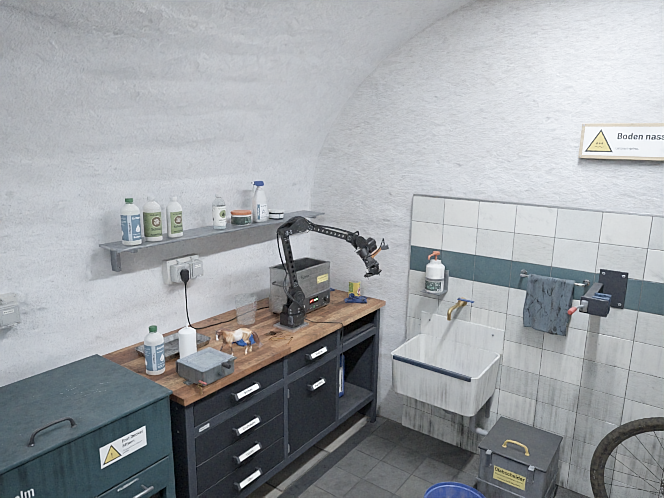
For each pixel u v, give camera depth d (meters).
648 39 2.190
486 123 2.665
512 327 2.723
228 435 2.203
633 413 2.436
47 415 1.676
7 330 2.011
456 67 2.702
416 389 2.691
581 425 2.592
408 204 3.010
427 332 3.024
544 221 2.534
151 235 2.284
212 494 2.174
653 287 2.300
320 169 3.356
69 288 2.179
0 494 1.415
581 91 2.374
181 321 2.708
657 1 2.150
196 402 2.025
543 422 2.708
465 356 2.895
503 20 2.520
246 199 2.945
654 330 2.325
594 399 2.533
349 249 3.326
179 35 1.908
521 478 2.382
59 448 1.537
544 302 2.520
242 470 2.311
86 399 1.780
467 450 3.016
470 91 2.682
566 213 2.467
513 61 2.525
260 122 2.692
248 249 3.035
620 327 2.408
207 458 2.119
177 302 2.674
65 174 2.044
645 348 2.359
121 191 2.279
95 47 1.750
